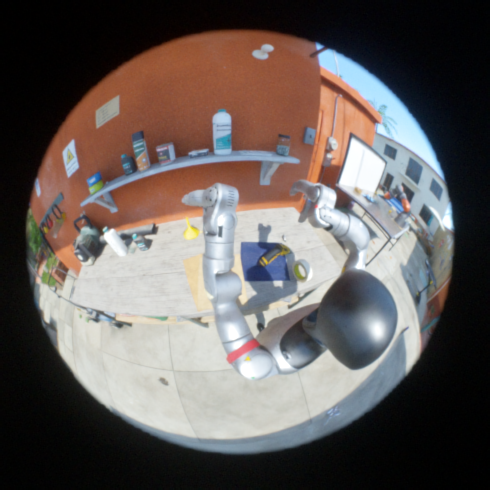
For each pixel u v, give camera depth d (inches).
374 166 55.32
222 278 9.75
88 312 27.07
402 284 43.95
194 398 20.73
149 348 32.98
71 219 18.69
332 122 47.62
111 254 25.75
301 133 23.18
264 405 19.49
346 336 2.91
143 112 12.23
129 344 31.15
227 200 8.80
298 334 7.81
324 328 3.91
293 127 21.95
